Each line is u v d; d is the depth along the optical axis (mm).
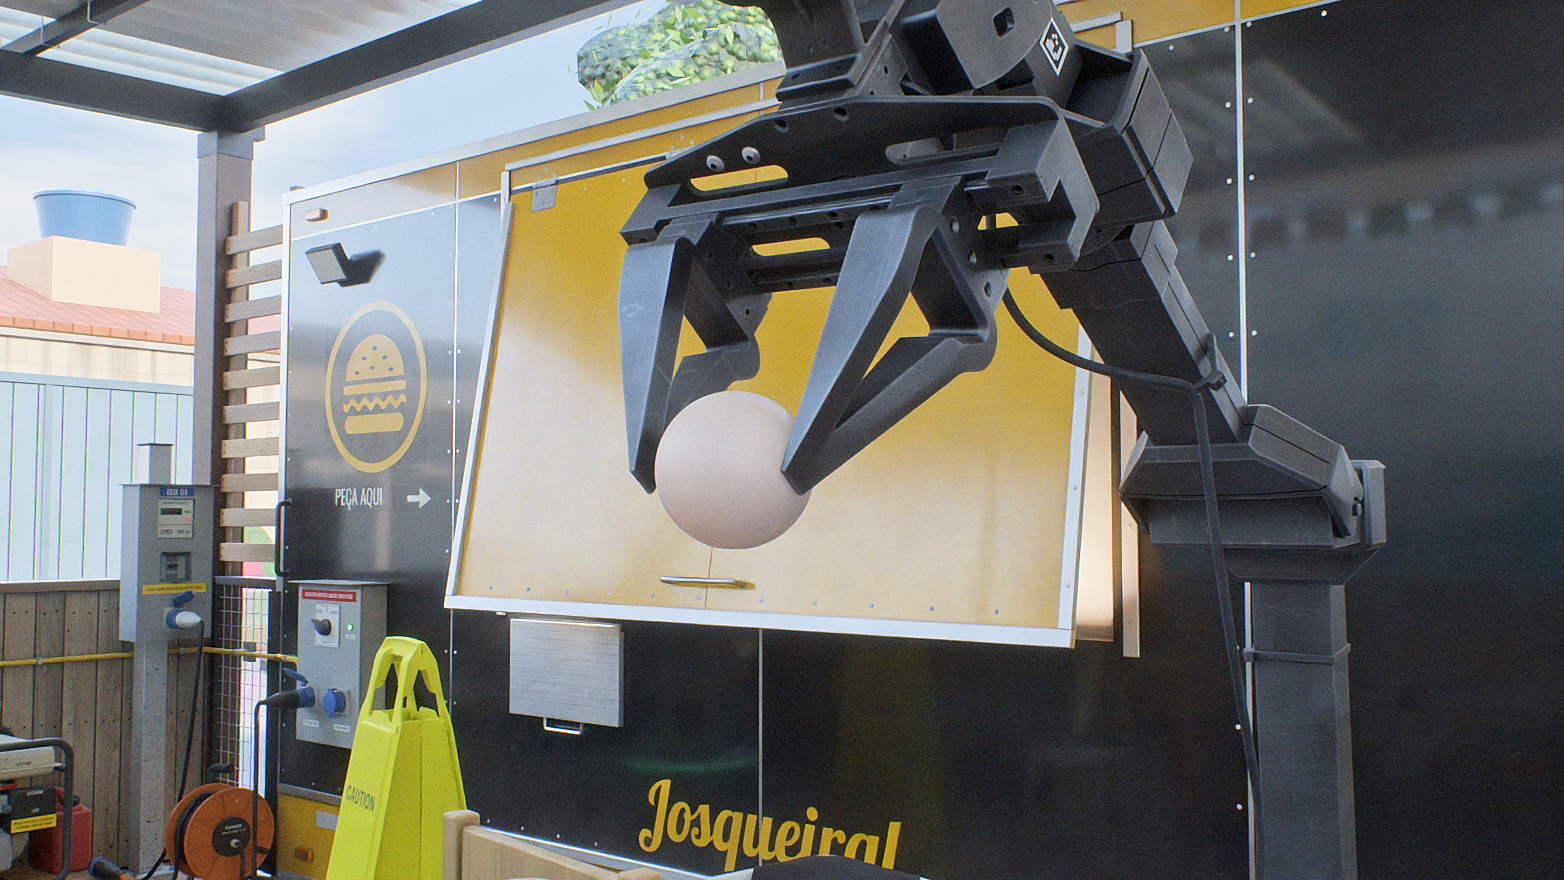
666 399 402
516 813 3936
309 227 4727
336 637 4347
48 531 11375
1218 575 597
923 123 396
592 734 3754
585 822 3757
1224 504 656
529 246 3950
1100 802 2813
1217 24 2725
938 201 373
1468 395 2410
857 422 365
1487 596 2379
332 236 4637
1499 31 2403
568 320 3773
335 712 4328
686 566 3308
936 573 2864
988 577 2785
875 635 2914
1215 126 2718
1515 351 2367
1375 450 2504
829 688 3257
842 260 427
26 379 11281
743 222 426
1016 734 2940
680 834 3535
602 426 3598
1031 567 2729
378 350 4445
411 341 4337
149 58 5008
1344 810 693
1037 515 2745
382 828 2695
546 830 3854
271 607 4763
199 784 4997
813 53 417
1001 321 2895
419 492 4280
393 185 4431
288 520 4736
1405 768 2450
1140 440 662
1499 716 2359
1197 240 2732
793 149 424
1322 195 2582
